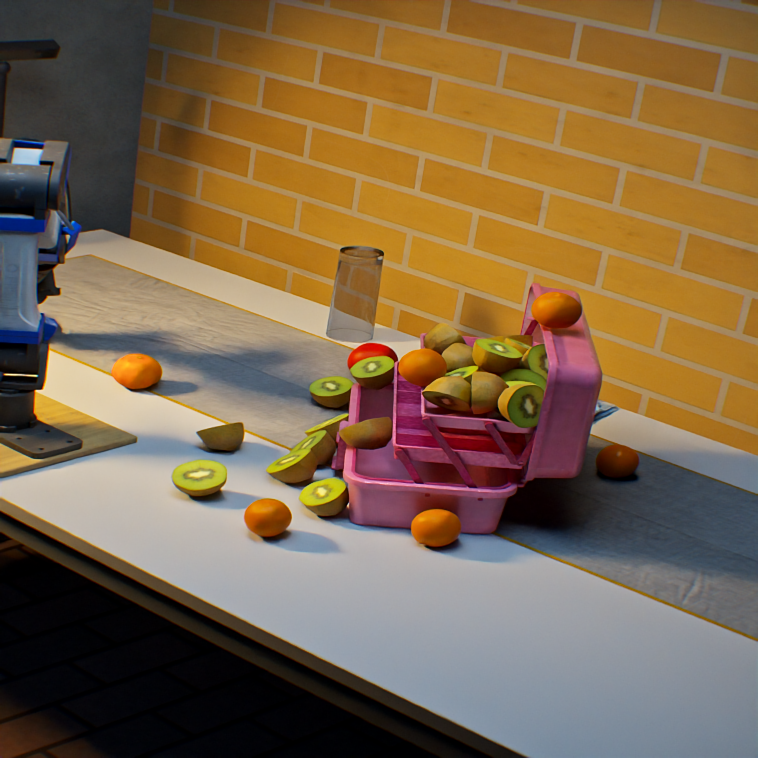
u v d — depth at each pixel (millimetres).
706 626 1820
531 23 2415
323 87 2714
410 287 2715
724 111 2252
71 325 2526
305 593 1818
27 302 2038
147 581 1838
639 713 1641
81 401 2259
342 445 2079
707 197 2310
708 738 1606
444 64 2541
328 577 1856
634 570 1931
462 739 1602
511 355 1987
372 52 2626
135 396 2292
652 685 1694
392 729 1676
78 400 2261
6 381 2098
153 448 2137
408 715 1639
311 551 1911
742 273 2308
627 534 2019
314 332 2589
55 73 2852
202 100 2905
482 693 1654
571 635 1779
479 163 2552
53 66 2842
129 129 3016
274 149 2825
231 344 2508
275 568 1865
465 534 1985
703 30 2236
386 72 2619
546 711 1632
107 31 2882
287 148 2805
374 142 2677
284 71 2760
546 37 2405
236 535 1932
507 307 2597
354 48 2648
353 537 1953
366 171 2705
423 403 1954
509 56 2458
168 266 2832
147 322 2566
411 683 1662
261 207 2884
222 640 1803
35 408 2200
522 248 2546
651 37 2292
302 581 1842
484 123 2524
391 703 1650
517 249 2552
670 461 2239
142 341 2488
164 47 2930
